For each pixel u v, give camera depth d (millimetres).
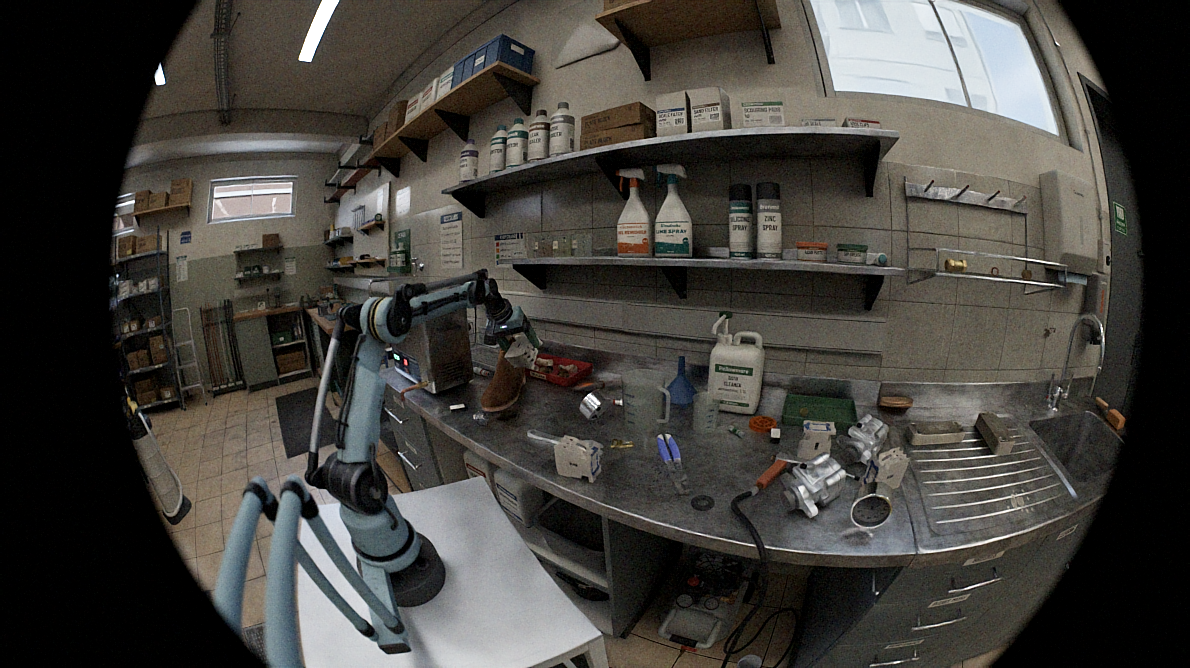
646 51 1015
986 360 579
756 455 664
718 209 989
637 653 667
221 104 686
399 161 1991
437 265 1766
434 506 518
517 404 946
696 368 1065
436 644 206
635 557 733
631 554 708
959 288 632
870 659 263
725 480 589
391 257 1991
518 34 1312
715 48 906
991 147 493
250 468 919
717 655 621
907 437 587
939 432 522
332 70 1393
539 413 897
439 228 1722
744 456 666
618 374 1215
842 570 571
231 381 1732
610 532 601
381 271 2227
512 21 1327
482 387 1053
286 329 2644
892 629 258
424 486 1060
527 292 1407
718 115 793
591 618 757
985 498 273
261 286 2286
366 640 152
